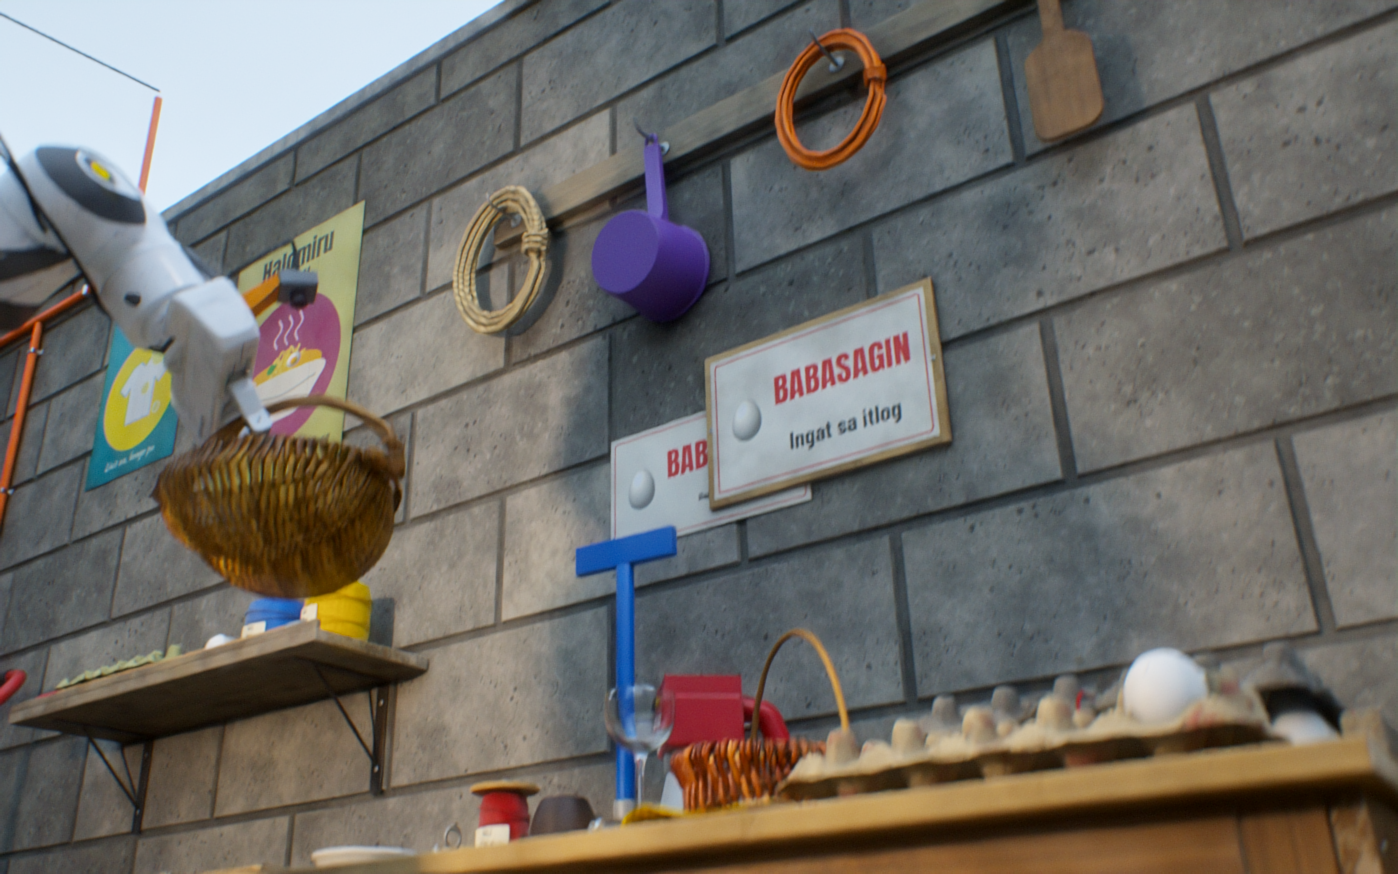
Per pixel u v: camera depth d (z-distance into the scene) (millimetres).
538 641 1672
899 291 1488
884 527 1414
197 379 1126
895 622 1362
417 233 2151
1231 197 1292
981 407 1383
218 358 1066
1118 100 1404
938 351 1429
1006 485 1334
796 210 1642
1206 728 685
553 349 1849
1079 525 1272
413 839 1693
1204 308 1266
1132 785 659
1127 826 681
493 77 2164
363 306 2178
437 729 1734
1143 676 691
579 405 1770
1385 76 1231
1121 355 1304
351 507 1032
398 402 2028
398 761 1760
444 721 1730
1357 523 1118
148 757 2125
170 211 2728
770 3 1800
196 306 1057
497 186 2056
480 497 1840
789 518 1491
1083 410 1310
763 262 1649
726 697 1260
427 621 1818
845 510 1447
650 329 1734
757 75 1768
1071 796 676
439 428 1943
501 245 1980
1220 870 647
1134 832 678
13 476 2799
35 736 2377
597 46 2014
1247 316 1238
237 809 1941
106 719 2027
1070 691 918
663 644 1544
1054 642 1248
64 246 1046
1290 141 1268
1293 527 1148
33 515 2680
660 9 1948
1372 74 1239
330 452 1010
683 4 1918
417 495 1923
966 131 1517
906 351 1454
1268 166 1273
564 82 2037
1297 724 814
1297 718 817
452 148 2170
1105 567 1242
